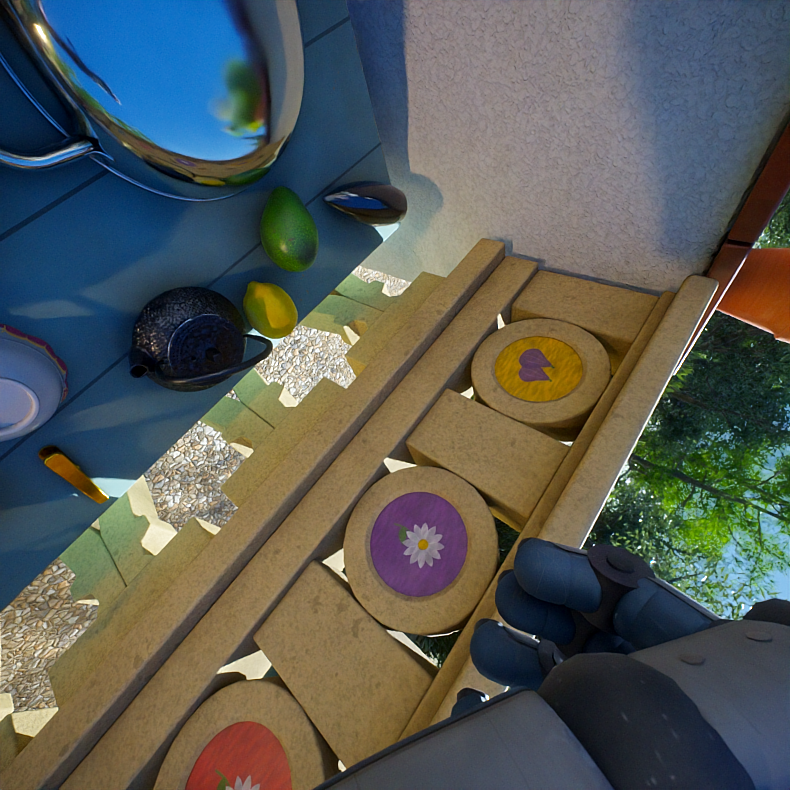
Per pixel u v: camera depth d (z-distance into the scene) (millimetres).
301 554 383
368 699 309
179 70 269
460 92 456
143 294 363
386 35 462
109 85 247
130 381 387
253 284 422
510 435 408
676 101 342
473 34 403
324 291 537
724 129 335
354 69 433
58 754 317
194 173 310
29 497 361
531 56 385
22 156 253
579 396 413
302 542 390
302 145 423
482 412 434
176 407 438
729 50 300
